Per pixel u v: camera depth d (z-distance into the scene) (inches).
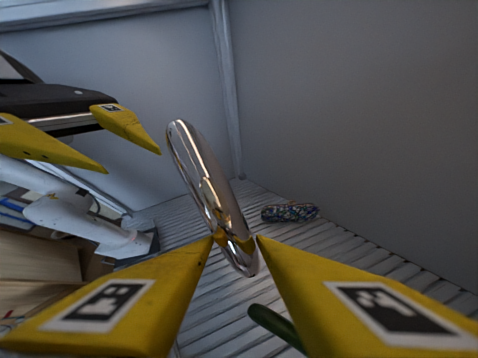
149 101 15.87
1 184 87.32
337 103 9.80
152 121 17.44
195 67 15.10
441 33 5.71
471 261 8.83
